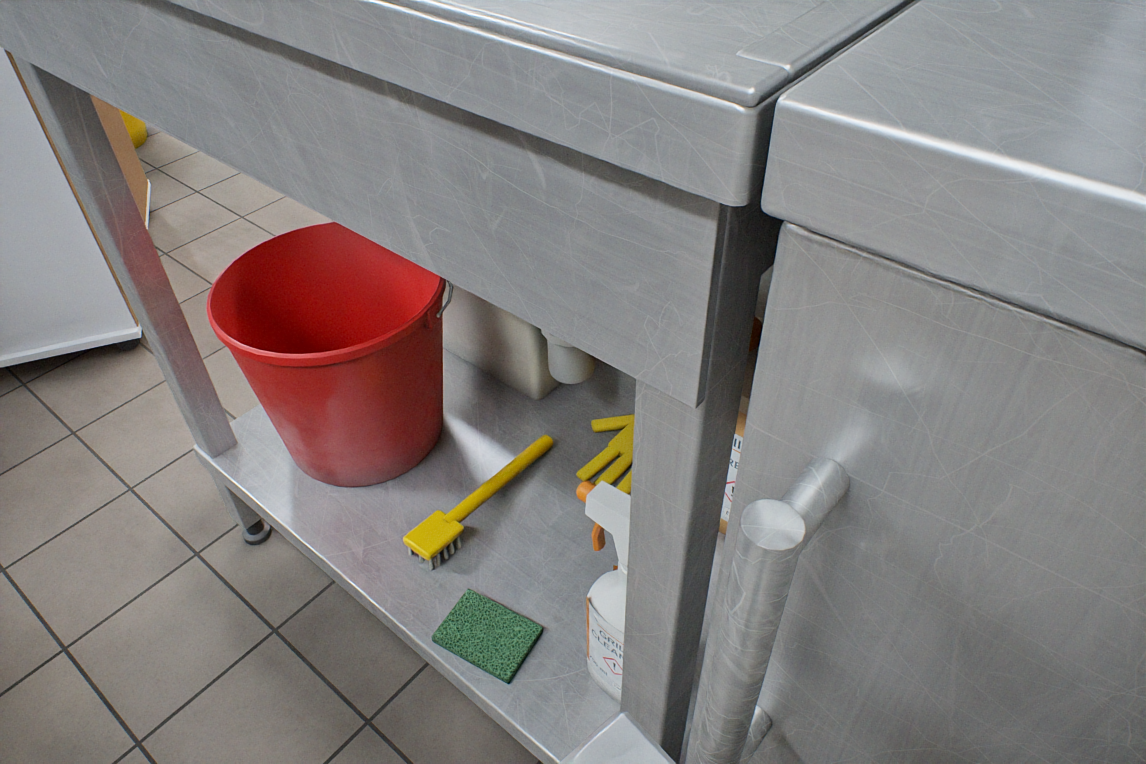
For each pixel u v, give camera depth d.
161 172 2.130
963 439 0.264
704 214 0.302
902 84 0.236
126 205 0.854
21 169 1.293
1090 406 0.230
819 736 0.416
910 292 0.249
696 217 0.305
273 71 0.449
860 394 0.282
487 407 1.145
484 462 1.067
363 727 1.008
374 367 0.894
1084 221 0.197
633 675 0.572
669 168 0.273
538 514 1.000
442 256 0.435
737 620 0.297
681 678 0.565
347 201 0.471
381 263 1.080
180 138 0.580
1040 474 0.252
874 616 0.339
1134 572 0.248
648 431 0.409
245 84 0.478
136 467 1.347
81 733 1.012
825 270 0.265
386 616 0.904
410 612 0.902
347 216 0.480
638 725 0.162
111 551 1.220
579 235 0.354
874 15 0.283
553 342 0.972
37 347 1.487
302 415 0.932
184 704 1.037
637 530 0.466
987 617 0.298
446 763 0.973
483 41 0.299
